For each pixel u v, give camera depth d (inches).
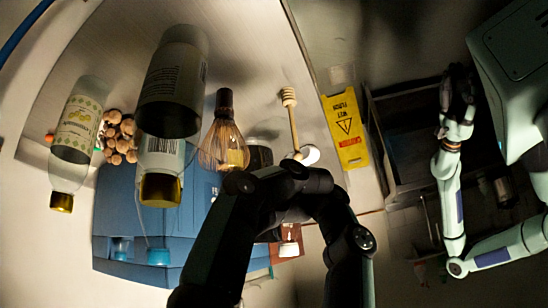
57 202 5.85
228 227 3.28
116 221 13.83
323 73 58.36
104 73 8.38
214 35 8.14
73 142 6.75
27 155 10.49
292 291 65.82
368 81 62.54
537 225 9.96
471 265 17.67
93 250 14.13
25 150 10.31
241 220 3.49
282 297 57.07
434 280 54.25
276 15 7.64
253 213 3.83
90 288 13.77
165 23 7.02
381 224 68.18
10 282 5.91
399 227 65.25
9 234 7.52
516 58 3.50
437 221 60.68
